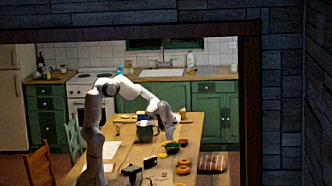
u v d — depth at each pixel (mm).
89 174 3389
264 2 1004
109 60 6628
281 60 1031
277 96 1043
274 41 1019
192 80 5971
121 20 1041
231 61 6466
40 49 6690
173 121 3553
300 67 1028
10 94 6209
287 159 1075
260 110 1045
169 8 1029
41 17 1060
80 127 6237
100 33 1041
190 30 1021
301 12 1004
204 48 6463
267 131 1067
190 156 3883
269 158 1080
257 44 1014
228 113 5997
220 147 6115
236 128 6032
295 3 998
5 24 1072
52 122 6255
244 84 1129
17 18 1066
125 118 4868
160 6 1029
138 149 4088
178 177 3510
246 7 1012
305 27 996
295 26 1011
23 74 6262
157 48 6645
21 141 6342
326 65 795
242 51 1156
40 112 6240
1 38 1066
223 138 6076
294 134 1060
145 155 3951
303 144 1060
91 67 6676
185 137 4316
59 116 6227
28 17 1063
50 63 6721
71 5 1048
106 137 4419
